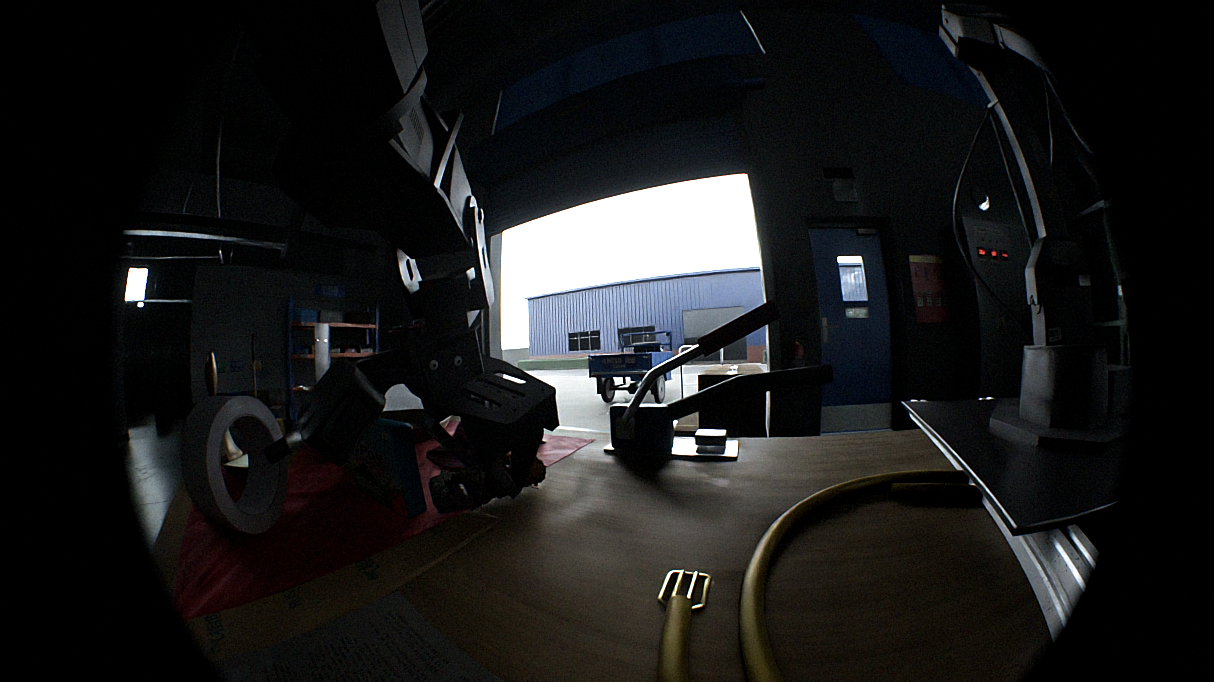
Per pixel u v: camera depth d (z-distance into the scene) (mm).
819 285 2463
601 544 176
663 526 195
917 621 54
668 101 2345
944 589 60
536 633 97
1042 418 77
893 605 71
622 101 2424
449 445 213
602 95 2510
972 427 160
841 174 2091
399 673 53
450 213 115
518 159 3196
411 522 176
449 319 163
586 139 2965
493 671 71
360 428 109
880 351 2231
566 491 261
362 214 89
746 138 2335
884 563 102
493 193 3681
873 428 2262
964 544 77
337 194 71
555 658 83
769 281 2367
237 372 1807
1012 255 1047
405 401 1618
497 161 3154
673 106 2419
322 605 67
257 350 2154
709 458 326
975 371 1429
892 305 2138
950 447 143
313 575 83
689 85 2148
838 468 243
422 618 90
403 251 140
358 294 3900
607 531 192
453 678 61
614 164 2915
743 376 318
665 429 346
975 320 1402
